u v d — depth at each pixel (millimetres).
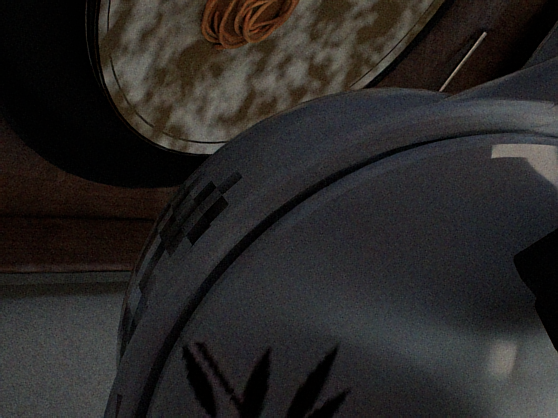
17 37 489
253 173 135
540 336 126
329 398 121
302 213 117
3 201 571
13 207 580
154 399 120
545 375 128
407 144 120
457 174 119
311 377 120
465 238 121
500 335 124
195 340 118
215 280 121
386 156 122
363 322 120
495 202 121
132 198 645
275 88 614
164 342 120
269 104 617
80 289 603
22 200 581
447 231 120
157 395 120
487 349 124
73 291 597
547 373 128
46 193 590
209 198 138
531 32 830
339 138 118
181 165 625
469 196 120
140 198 651
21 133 506
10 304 553
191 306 121
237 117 603
